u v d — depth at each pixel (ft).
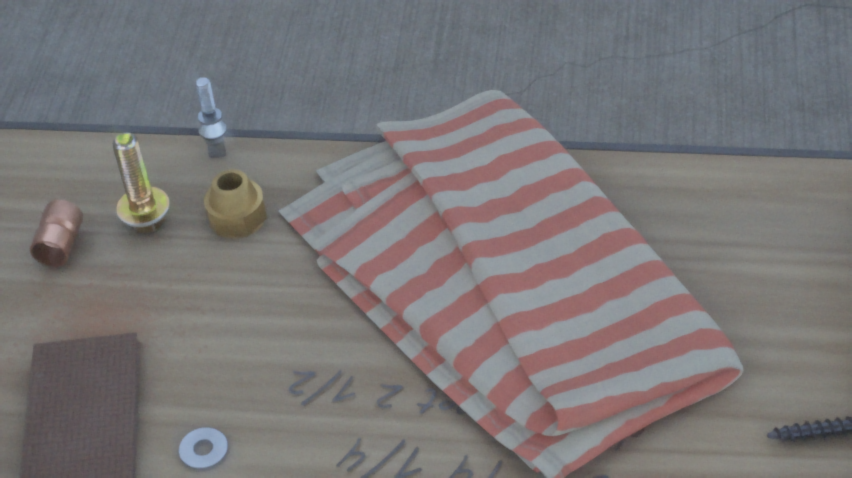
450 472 1.680
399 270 1.850
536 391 1.718
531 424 1.681
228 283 1.888
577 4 6.069
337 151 2.040
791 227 1.903
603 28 5.960
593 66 5.809
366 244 1.885
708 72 5.752
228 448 1.718
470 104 2.065
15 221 1.981
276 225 1.952
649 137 5.527
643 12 6.014
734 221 1.915
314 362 1.796
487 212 1.899
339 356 1.800
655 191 1.958
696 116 5.590
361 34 6.011
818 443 1.681
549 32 5.960
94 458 1.694
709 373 1.702
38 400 1.754
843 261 1.861
